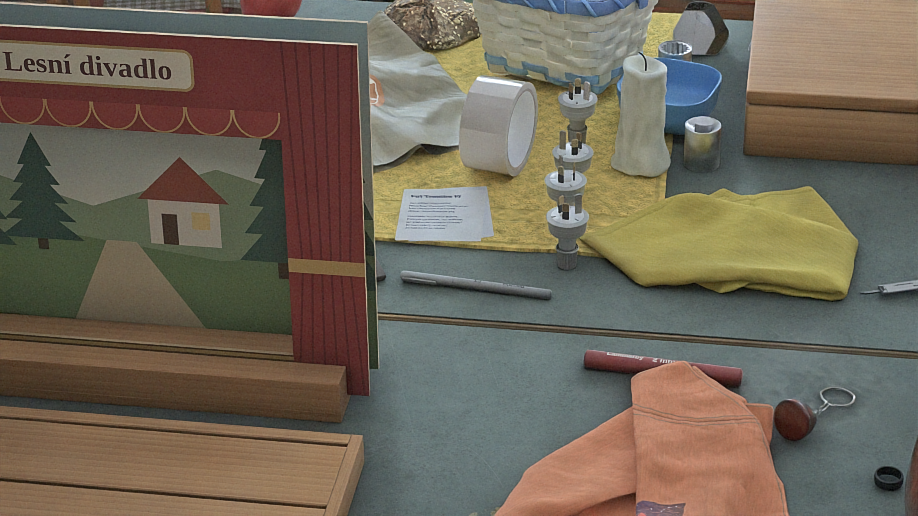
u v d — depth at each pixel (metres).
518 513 1.624
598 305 1.921
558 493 1.655
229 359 1.788
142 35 1.661
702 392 1.773
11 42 1.682
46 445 1.710
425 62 2.300
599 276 1.962
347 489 1.663
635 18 2.225
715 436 1.719
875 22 2.237
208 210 1.774
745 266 1.926
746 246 1.962
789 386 1.808
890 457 1.722
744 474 1.675
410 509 1.676
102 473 1.677
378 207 2.068
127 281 1.821
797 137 2.130
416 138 2.145
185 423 1.732
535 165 2.133
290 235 1.727
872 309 1.907
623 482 1.675
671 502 1.658
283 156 1.693
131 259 1.809
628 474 1.685
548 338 1.877
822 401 1.789
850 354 1.847
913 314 1.899
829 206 2.052
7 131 1.768
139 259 1.808
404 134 2.152
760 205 2.055
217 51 1.657
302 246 1.730
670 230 2.018
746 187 2.096
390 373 1.835
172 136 1.746
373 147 2.154
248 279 1.800
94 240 1.806
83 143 1.762
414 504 1.681
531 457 1.730
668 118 2.151
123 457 1.694
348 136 1.675
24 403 1.808
